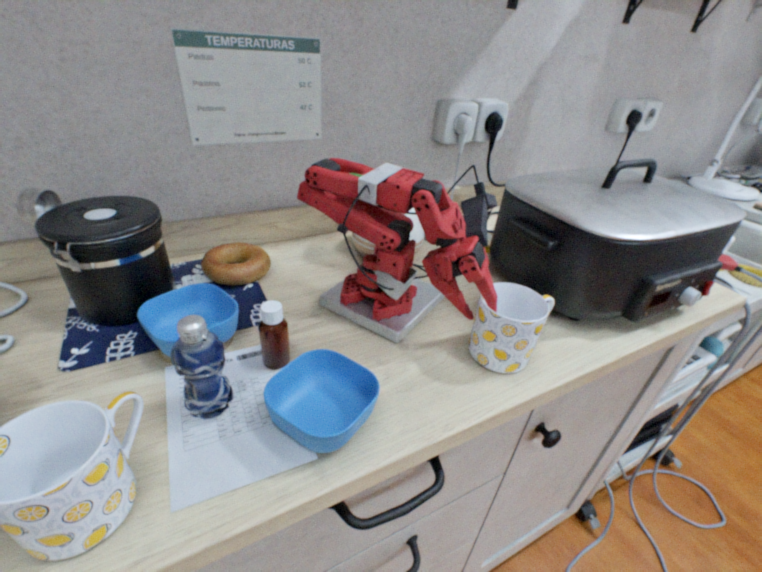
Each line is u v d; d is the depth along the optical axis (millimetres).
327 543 471
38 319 508
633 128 999
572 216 518
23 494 306
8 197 528
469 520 689
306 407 415
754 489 1317
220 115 593
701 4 959
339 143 707
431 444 398
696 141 1275
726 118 1289
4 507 244
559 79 871
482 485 628
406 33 662
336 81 649
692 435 1485
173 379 441
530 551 1108
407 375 473
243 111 605
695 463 1384
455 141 780
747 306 846
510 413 452
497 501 709
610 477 1153
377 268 490
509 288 506
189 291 514
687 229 513
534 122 902
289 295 592
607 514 1211
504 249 633
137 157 573
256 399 426
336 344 509
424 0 648
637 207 535
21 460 302
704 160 1364
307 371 437
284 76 607
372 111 705
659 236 491
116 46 500
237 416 406
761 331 939
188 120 578
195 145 599
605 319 599
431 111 762
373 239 463
